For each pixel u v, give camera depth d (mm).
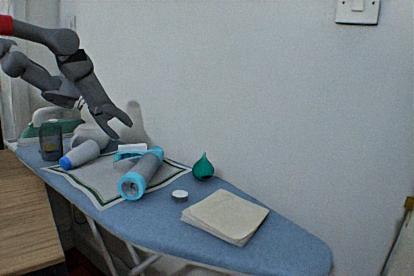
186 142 795
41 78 764
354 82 496
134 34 847
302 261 386
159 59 799
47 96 809
